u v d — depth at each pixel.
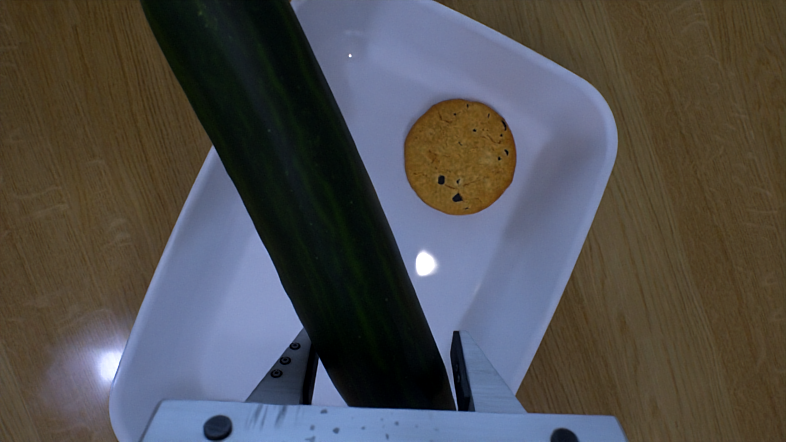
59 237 0.364
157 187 0.367
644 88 0.388
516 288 0.358
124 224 0.367
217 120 0.133
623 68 0.386
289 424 0.117
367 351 0.156
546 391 0.389
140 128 0.366
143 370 0.323
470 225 0.374
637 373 0.393
